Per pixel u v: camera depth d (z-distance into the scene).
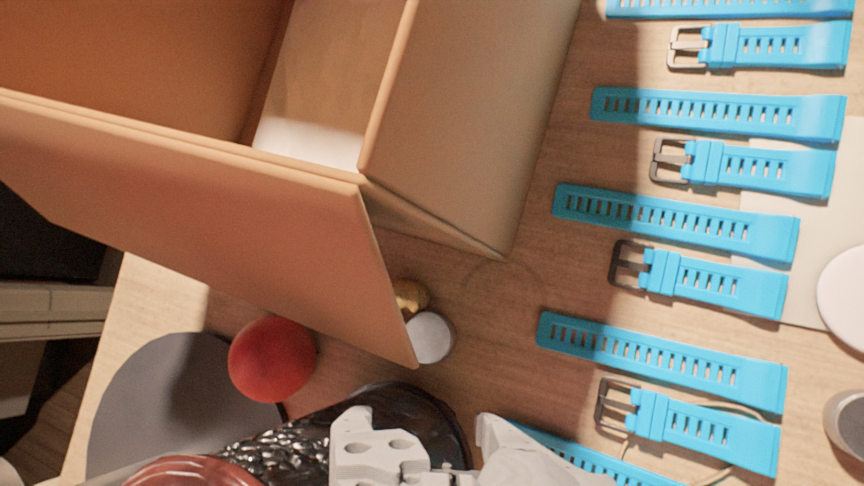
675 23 0.279
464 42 0.141
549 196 0.290
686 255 0.259
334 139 0.340
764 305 0.236
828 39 0.245
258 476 0.147
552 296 0.281
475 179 0.186
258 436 0.189
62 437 1.648
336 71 0.349
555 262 0.283
